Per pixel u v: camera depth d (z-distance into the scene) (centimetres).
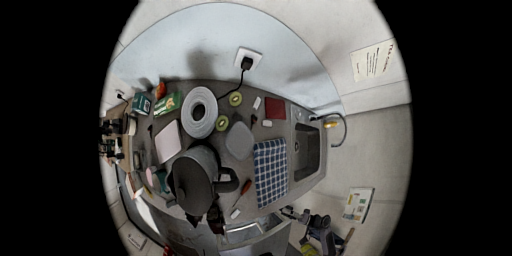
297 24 11.8
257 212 42.6
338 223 41.3
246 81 40.3
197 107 32.5
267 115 46.8
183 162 12.9
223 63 27.5
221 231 22.6
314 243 62.4
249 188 41.5
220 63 27.1
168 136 23.0
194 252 62.2
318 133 78.1
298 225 107.0
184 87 28.9
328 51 14.8
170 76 20.7
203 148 25.2
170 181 12.0
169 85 23.8
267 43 20.2
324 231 15.6
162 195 18.5
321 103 52.2
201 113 33.4
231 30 15.1
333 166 74.0
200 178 14.3
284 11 9.2
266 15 11.1
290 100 57.0
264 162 45.0
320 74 27.0
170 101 21.1
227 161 37.8
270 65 29.8
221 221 25.7
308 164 87.3
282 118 51.4
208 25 10.9
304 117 63.2
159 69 11.6
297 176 66.6
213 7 6.2
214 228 22.3
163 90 19.2
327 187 77.2
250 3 7.9
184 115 25.3
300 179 60.4
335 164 71.5
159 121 21.5
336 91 32.4
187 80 29.4
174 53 12.2
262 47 21.9
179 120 28.2
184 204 11.5
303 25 11.3
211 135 35.2
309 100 52.5
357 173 37.2
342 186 55.6
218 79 36.4
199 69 26.7
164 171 21.0
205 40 15.4
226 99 38.7
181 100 28.5
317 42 14.3
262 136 46.0
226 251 28.5
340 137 67.3
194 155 16.3
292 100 56.9
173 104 22.7
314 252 47.0
